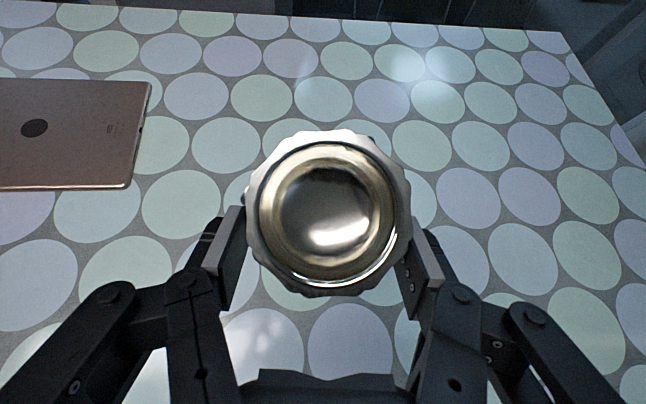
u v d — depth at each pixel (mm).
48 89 377
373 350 292
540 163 420
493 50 521
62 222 313
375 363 287
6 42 411
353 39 493
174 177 350
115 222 319
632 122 950
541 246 362
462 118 441
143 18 461
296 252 137
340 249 140
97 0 583
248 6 627
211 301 78
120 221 320
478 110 452
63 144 346
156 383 262
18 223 308
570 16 2058
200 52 442
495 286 334
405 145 408
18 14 436
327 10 1795
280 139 390
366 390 64
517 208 383
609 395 64
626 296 346
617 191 413
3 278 285
